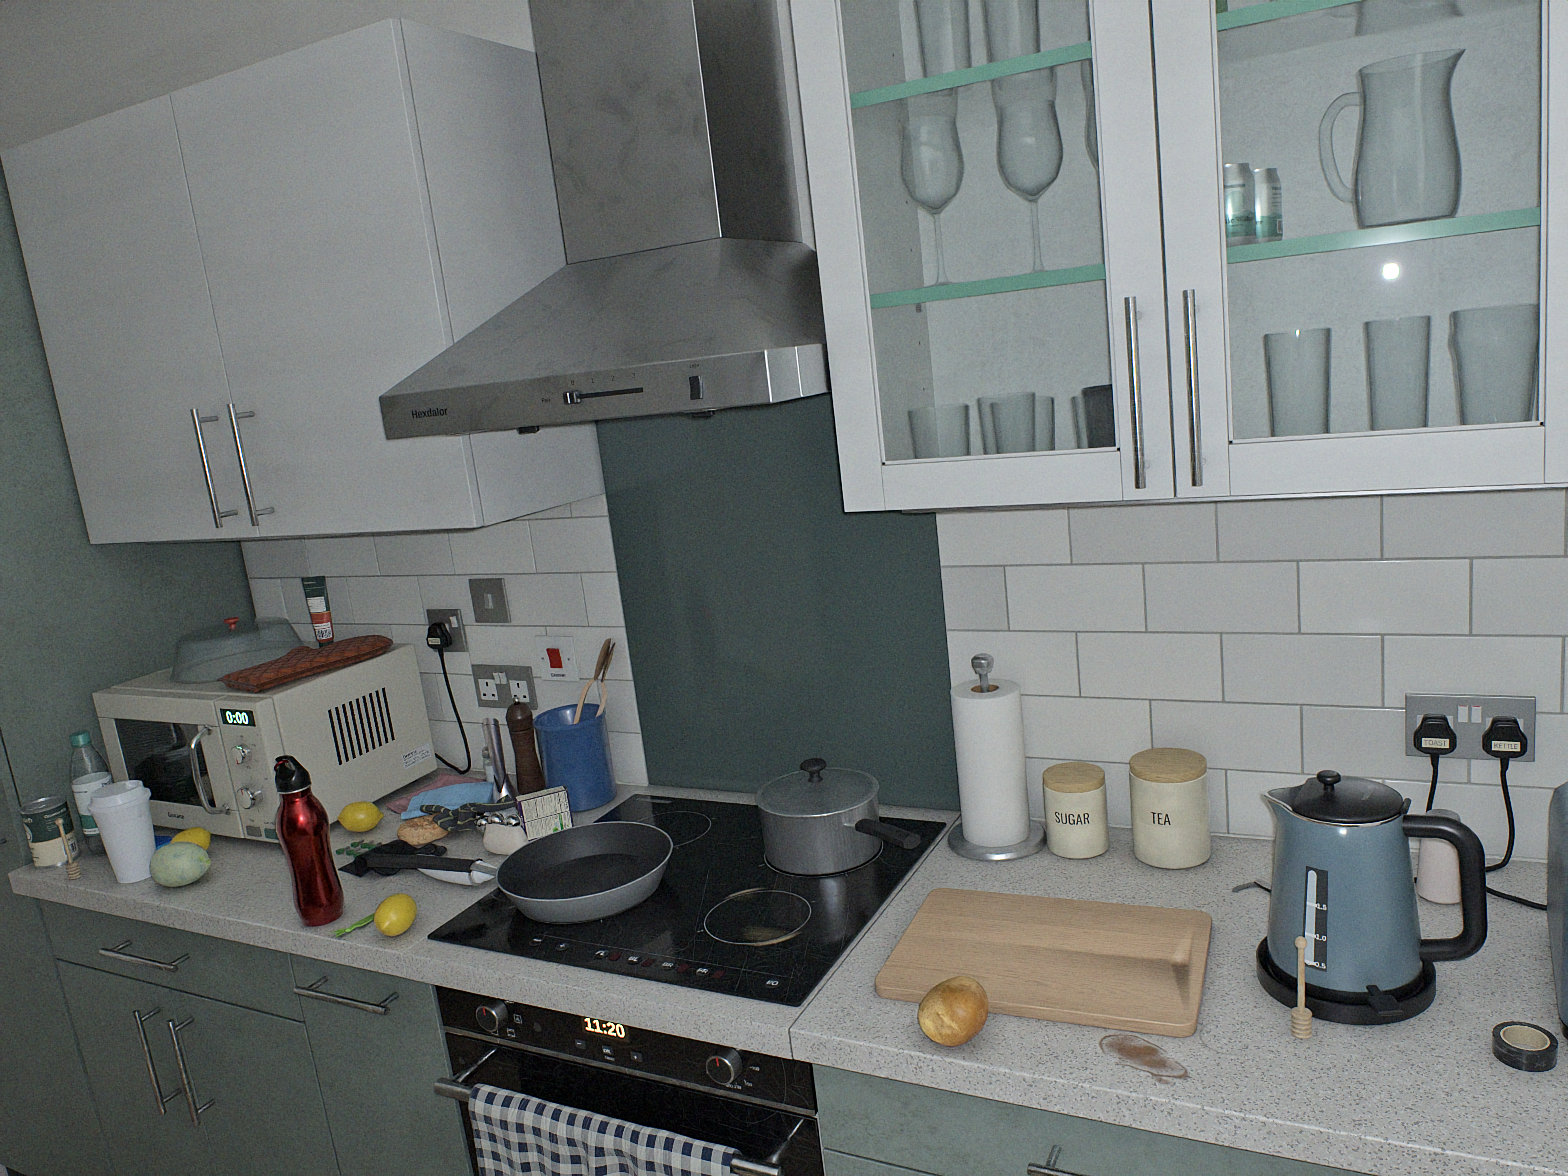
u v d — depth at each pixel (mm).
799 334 1370
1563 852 1123
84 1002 2084
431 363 1554
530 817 1898
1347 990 1182
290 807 1645
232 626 2195
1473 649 1435
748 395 1285
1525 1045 1113
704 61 1475
